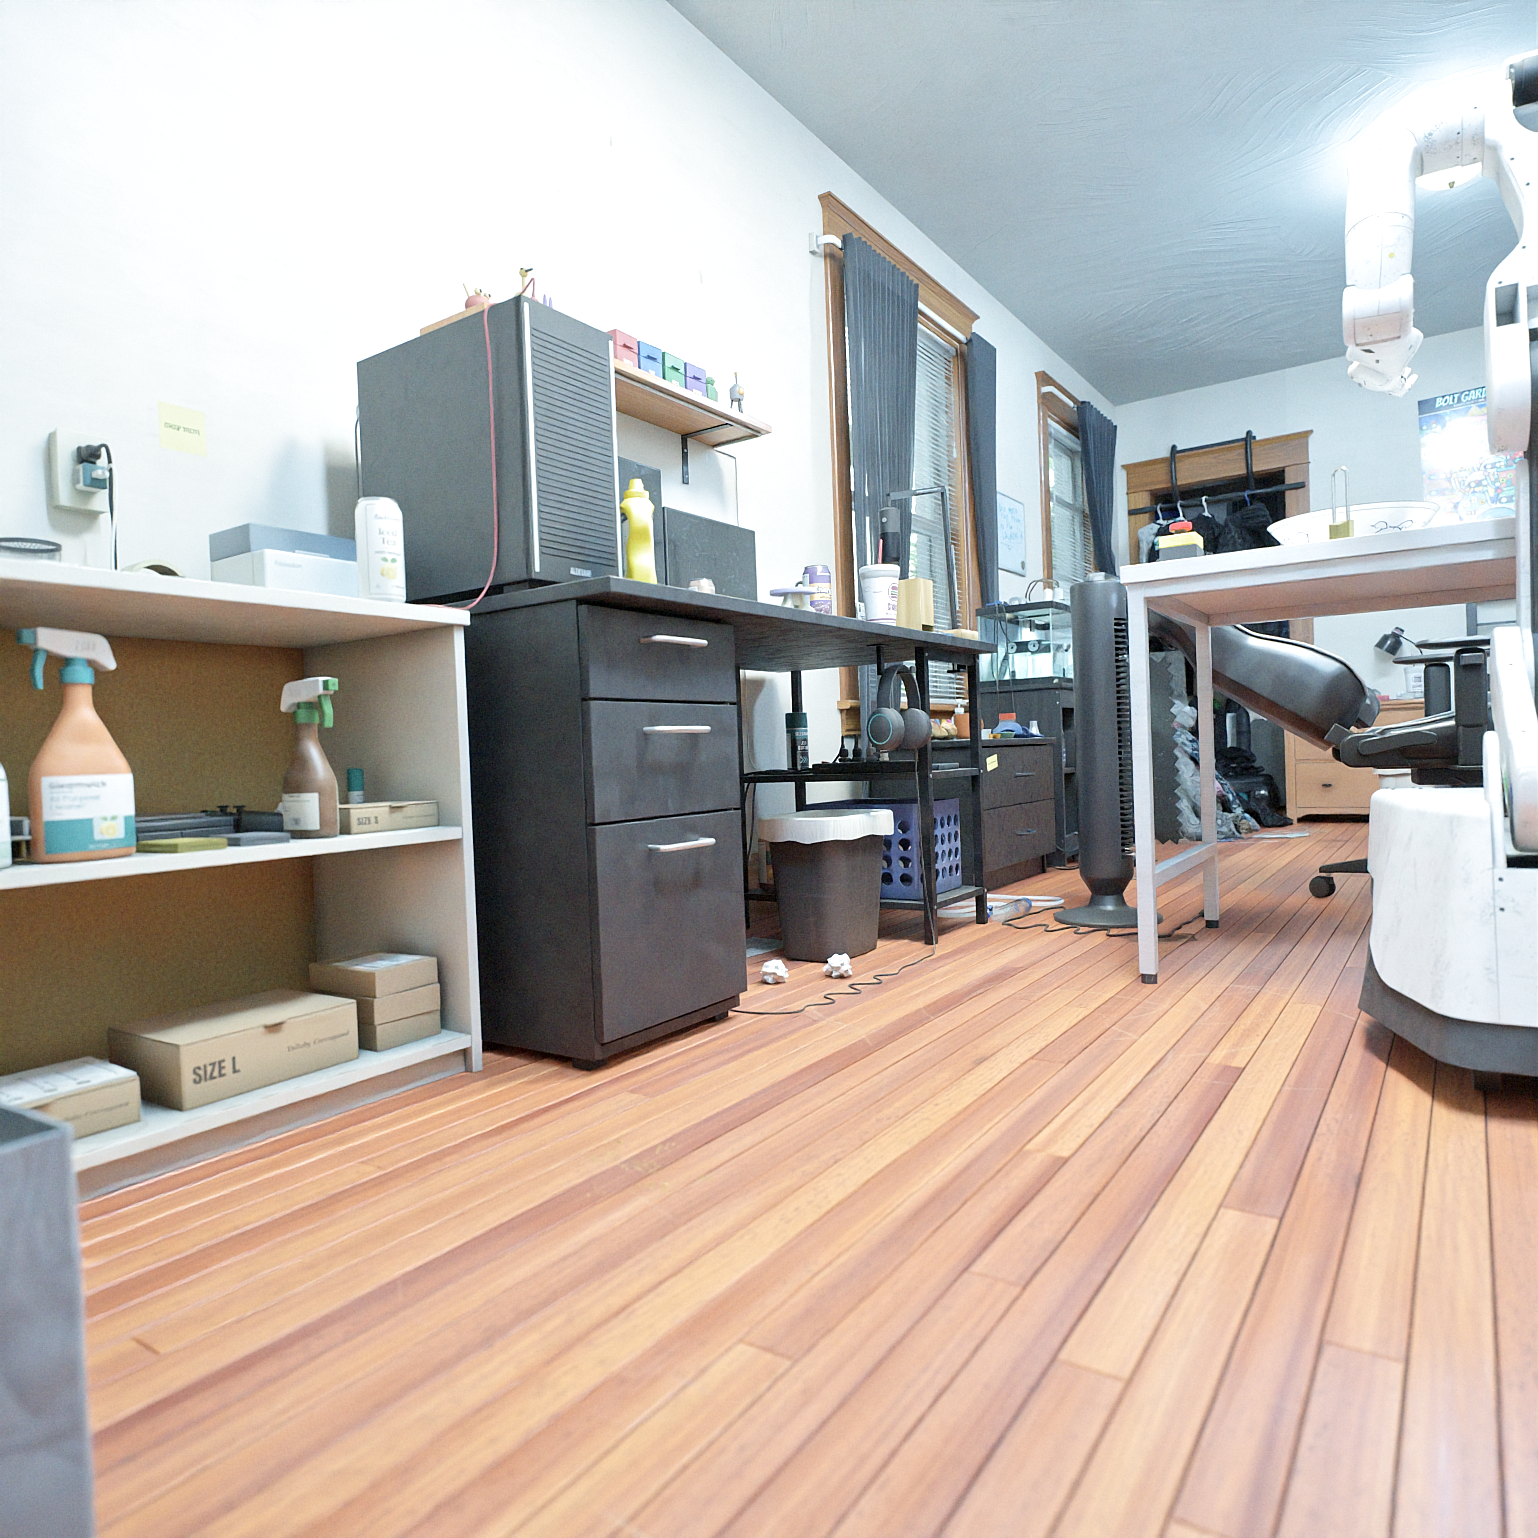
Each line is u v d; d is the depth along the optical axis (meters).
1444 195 3.966
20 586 1.141
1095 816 2.692
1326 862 3.781
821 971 2.238
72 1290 0.613
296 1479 0.695
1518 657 1.544
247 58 1.817
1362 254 1.583
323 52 1.939
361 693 1.725
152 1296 0.948
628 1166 1.208
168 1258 1.021
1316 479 5.718
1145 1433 0.709
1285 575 1.850
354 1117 1.414
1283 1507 0.640
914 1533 0.627
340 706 1.761
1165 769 4.569
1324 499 5.699
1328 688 2.689
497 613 1.649
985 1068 1.523
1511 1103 1.301
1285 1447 0.690
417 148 2.111
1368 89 3.292
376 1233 1.059
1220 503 6.459
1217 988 1.953
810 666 2.934
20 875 1.106
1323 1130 1.236
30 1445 0.594
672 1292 0.920
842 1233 1.020
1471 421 5.307
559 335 1.658
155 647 1.614
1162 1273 0.920
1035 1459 0.687
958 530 4.380
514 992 1.660
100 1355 0.854
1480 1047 1.258
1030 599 4.654
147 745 1.602
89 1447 0.621
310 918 1.820
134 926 1.581
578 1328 0.867
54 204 1.562
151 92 1.681
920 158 3.582
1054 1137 1.247
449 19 2.185
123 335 1.638
